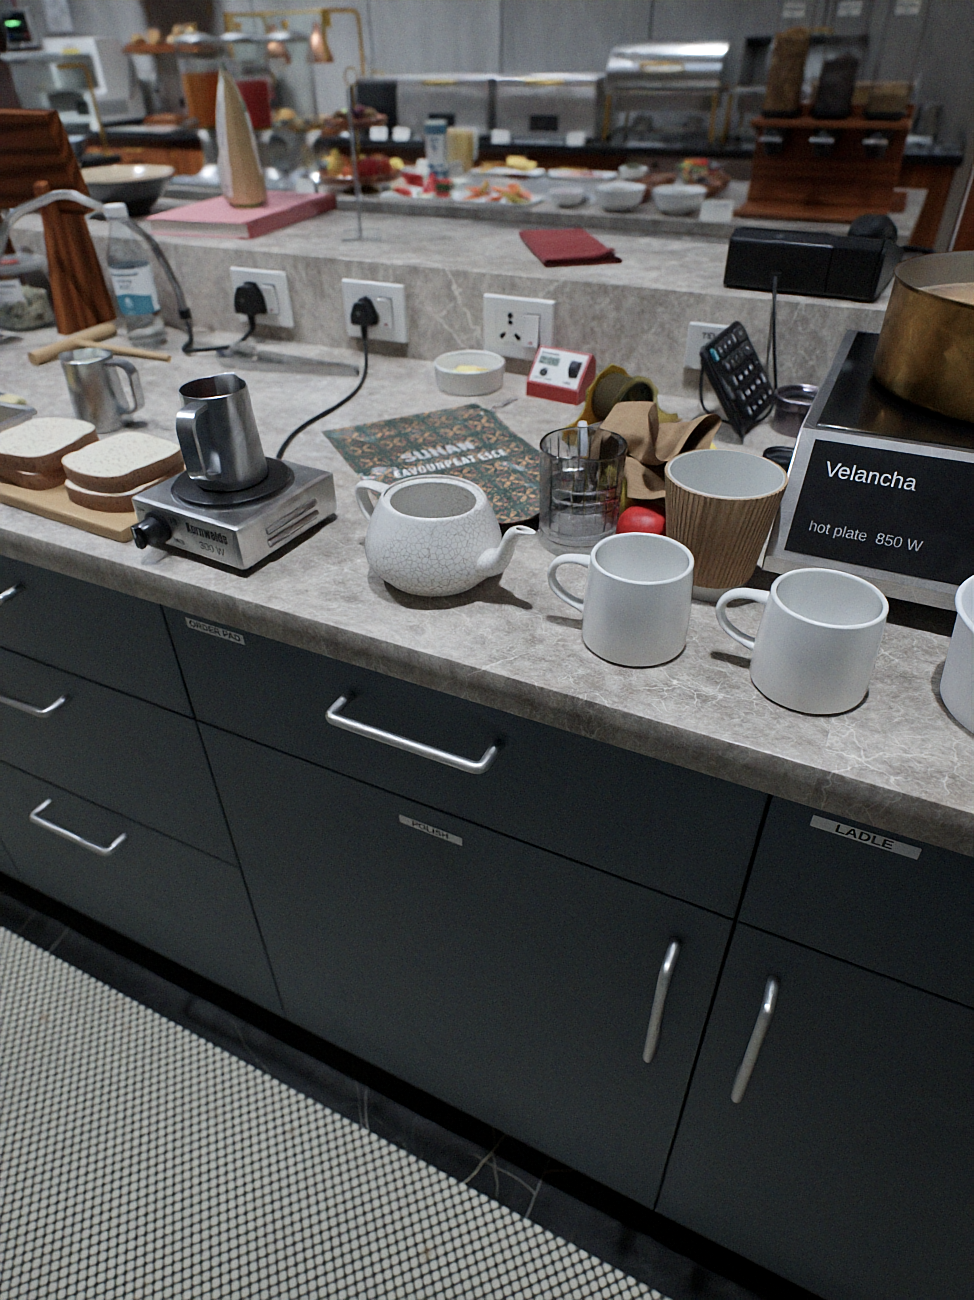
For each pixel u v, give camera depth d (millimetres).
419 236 1409
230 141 1449
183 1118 1314
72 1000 1480
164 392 1221
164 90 6149
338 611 746
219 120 1452
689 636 705
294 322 1387
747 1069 765
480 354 1240
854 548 703
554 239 1313
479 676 680
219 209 1516
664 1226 1188
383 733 740
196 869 1178
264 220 1439
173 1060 1389
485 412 1111
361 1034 1237
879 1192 851
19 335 1475
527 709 676
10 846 1490
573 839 760
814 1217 937
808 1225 953
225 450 784
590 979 876
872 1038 725
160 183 1587
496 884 857
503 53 5008
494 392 1194
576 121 4510
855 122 2416
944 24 4066
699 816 672
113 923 1467
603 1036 927
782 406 1026
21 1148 1283
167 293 1476
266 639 804
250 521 776
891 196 2591
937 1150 770
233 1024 1445
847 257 998
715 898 717
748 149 4132
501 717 713
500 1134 1292
